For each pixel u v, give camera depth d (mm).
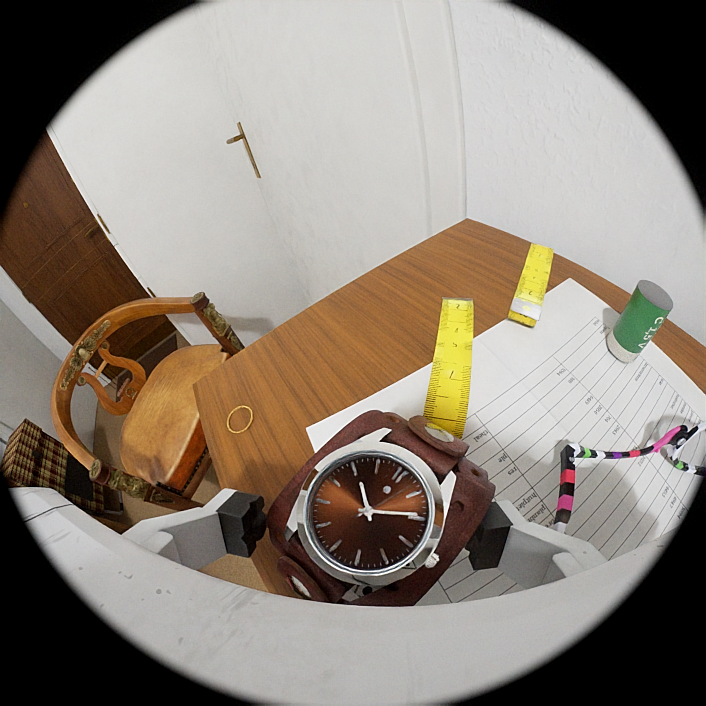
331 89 275
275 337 200
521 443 111
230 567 753
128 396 799
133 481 460
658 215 104
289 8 189
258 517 78
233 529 65
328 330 192
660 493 65
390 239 411
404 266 226
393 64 185
